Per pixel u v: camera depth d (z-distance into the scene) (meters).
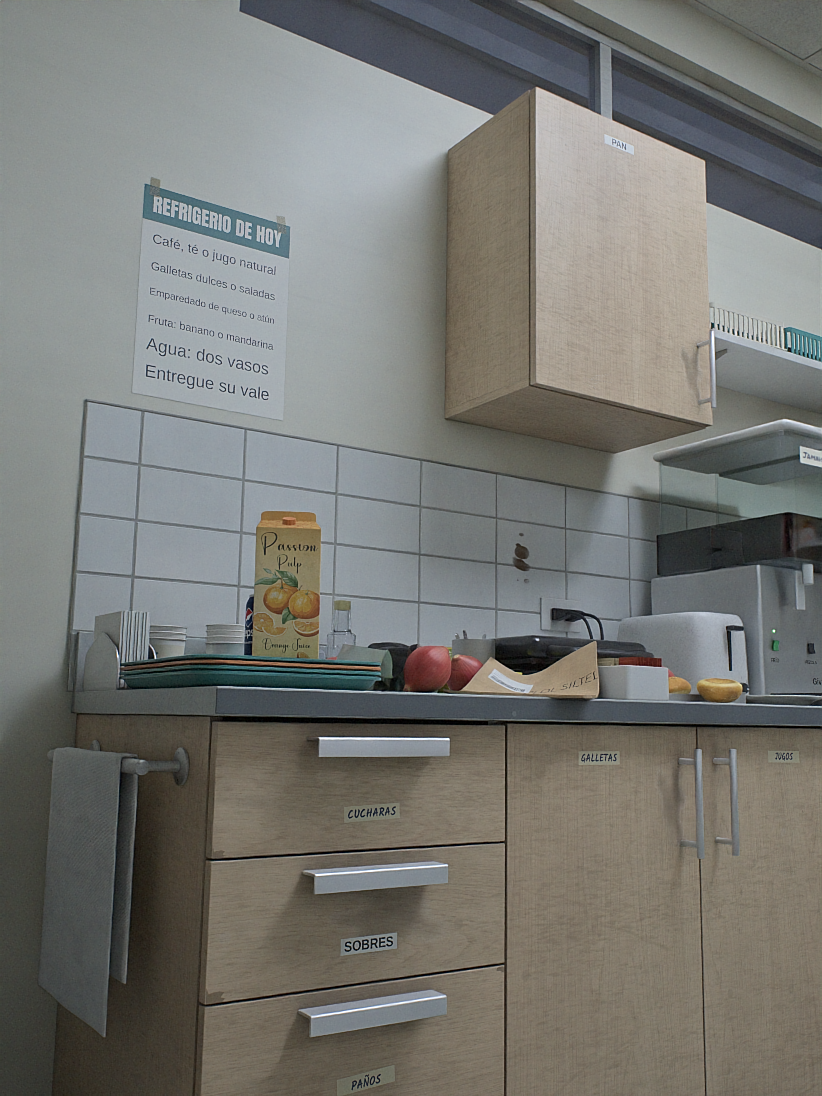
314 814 1.348
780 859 1.827
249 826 1.298
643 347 2.205
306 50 2.194
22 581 1.748
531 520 2.367
